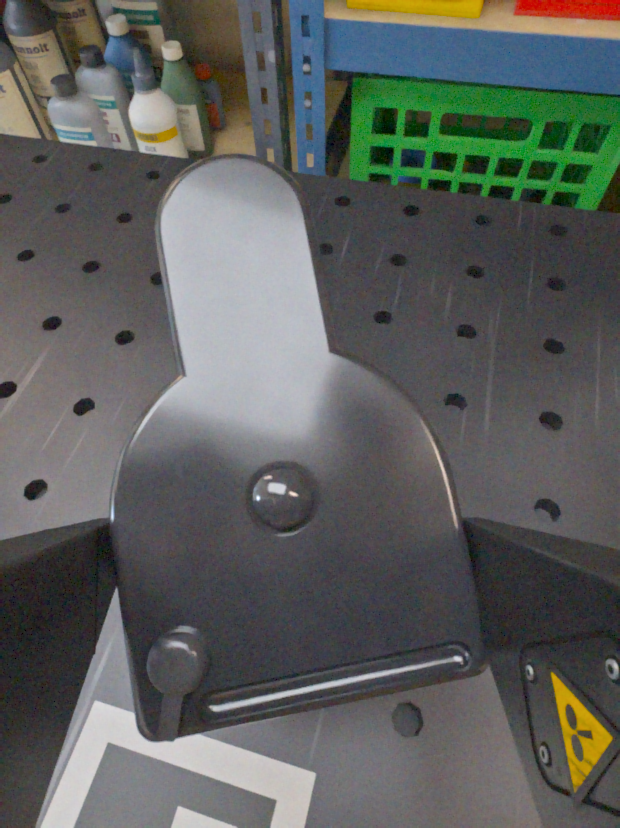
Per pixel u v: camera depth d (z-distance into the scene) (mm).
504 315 327
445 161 957
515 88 607
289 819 199
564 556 85
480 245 361
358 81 635
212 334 124
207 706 117
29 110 840
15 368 319
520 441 280
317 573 118
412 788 203
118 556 117
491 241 362
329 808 200
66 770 210
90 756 212
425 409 293
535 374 302
